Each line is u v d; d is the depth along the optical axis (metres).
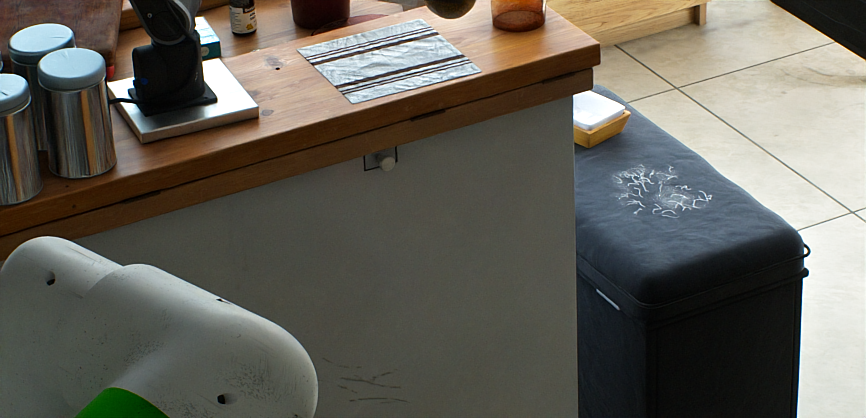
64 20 3.481
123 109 3.270
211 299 1.817
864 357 4.235
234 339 1.769
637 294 3.662
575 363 3.685
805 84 5.115
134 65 3.262
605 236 3.751
